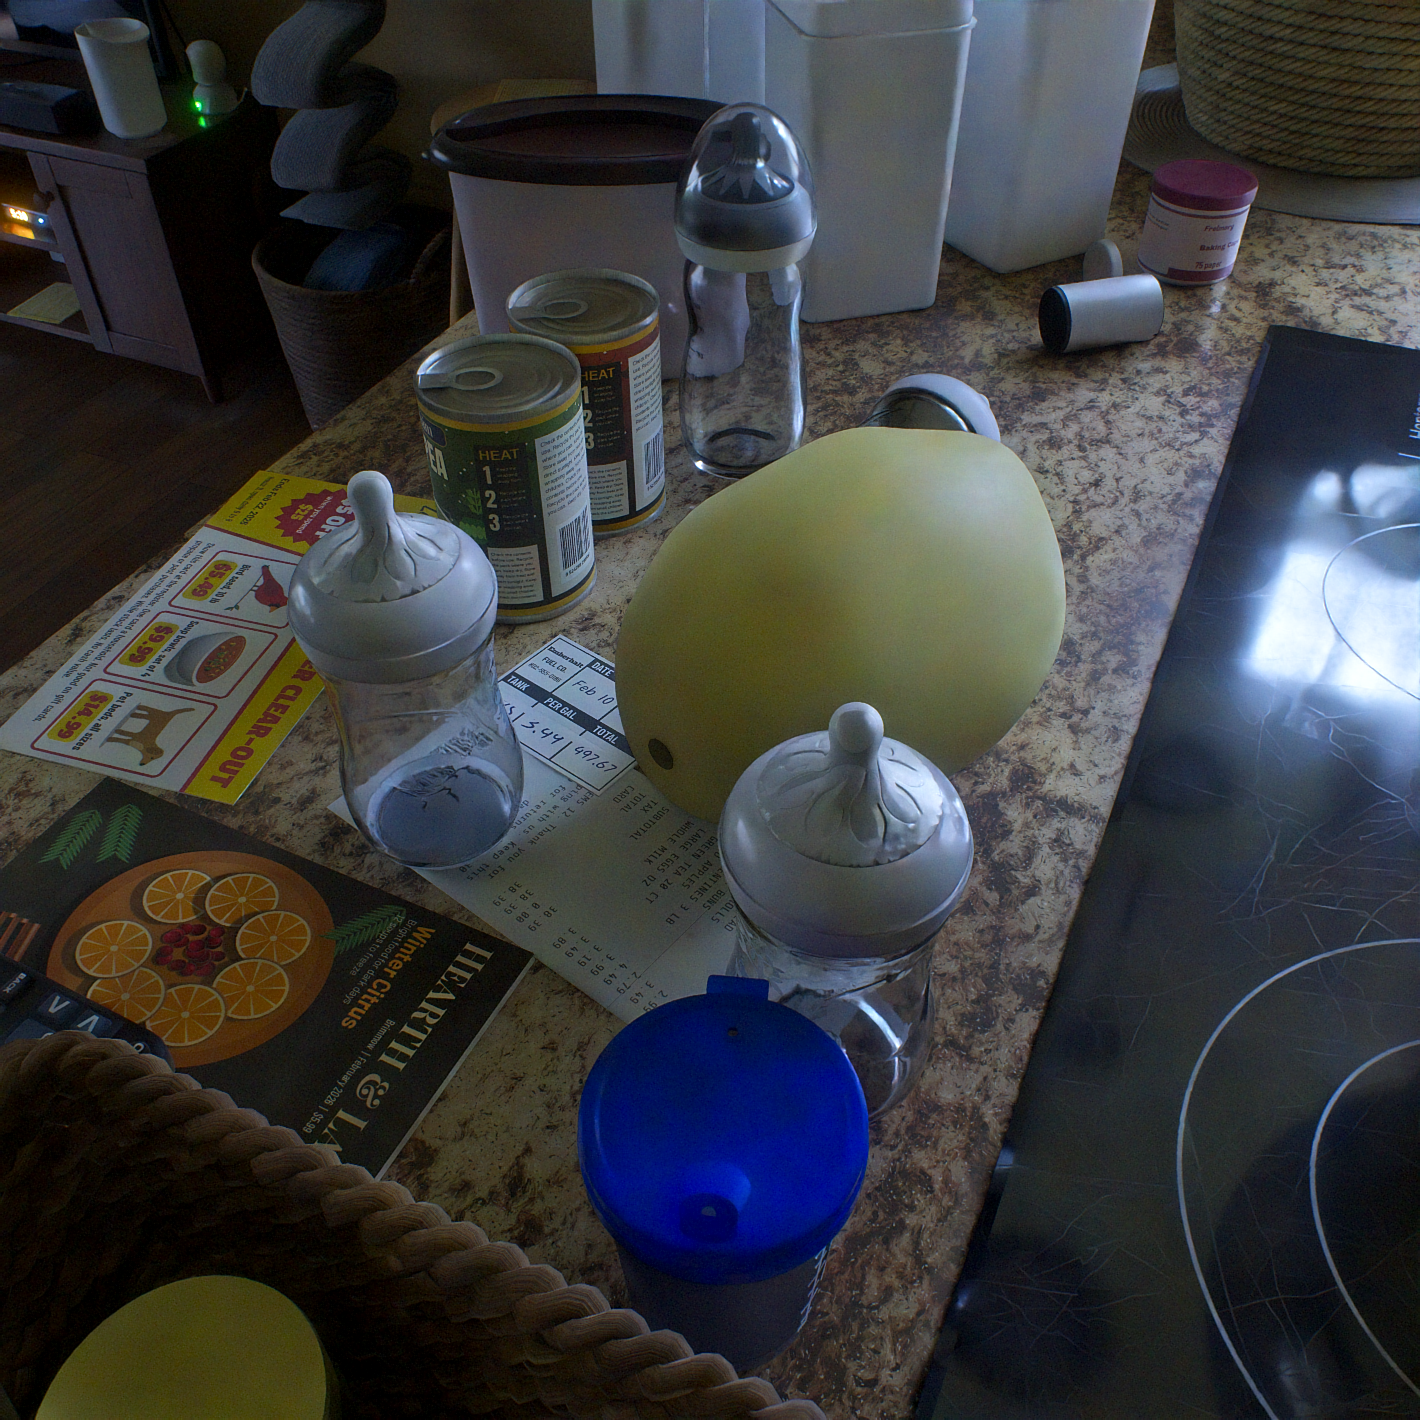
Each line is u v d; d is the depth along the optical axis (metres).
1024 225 0.872
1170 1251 0.394
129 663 0.605
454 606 0.433
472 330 0.844
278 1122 0.429
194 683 0.594
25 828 0.531
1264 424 0.740
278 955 0.478
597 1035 0.457
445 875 0.511
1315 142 0.988
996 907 0.497
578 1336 0.249
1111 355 0.811
